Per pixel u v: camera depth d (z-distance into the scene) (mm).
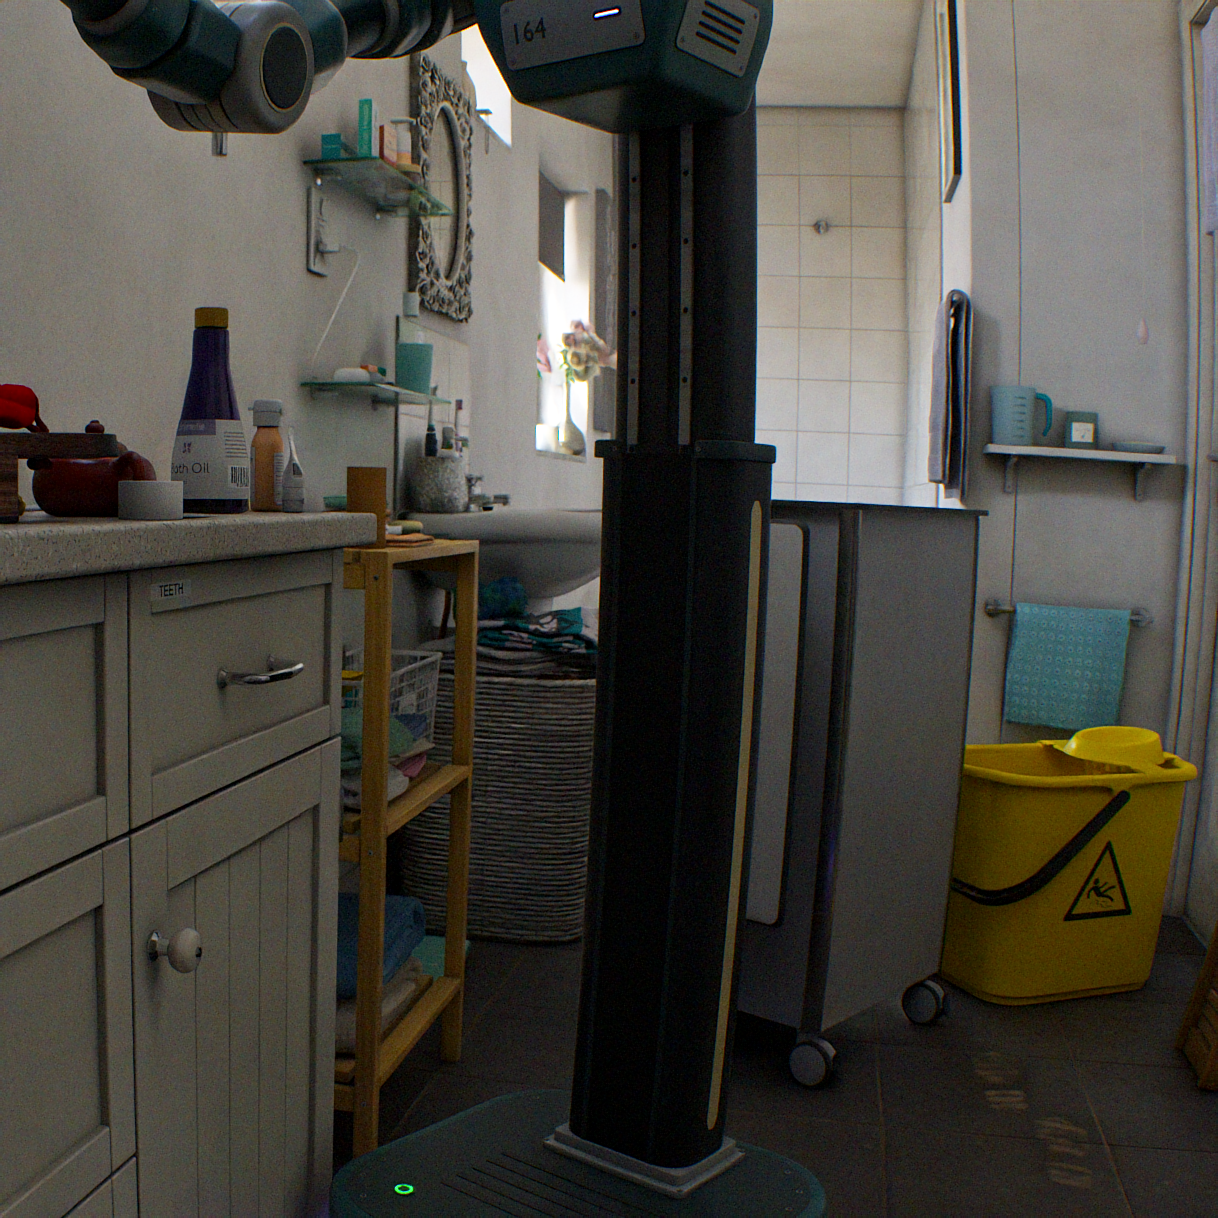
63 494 979
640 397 1209
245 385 2158
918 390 4488
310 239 2351
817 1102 1994
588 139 4889
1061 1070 2058
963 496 2929
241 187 2085
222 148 1528
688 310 1158
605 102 1075
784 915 1957
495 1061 2180
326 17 980
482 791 2738
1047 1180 1702
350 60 2494
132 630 900
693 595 1188
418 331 2702
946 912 2270
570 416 4992
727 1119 1950
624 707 1253
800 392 5323
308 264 2359
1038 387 2866
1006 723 2999
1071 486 2872
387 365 2814
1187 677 2777
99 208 1692
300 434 2390
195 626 1005
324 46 981
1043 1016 2295
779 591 1909
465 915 2147
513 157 3771
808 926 2029
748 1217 1201
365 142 2268
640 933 1263
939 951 2283
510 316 3820
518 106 3805
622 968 1281
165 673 965
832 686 1960
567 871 2728
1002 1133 1853
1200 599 2744
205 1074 1074
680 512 1188
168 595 944
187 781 994
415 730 2025
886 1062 2132
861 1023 2303
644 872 1254
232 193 2056
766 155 5218
